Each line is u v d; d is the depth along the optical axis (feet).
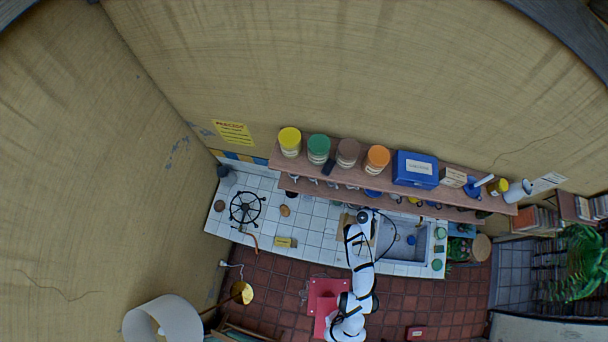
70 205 1.479
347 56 1.710
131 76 2.101
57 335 0.899
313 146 2.554
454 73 1.490
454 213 3.364
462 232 4.805
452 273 6.656
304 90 2.263
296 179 3.738
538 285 5.621
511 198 2.351
